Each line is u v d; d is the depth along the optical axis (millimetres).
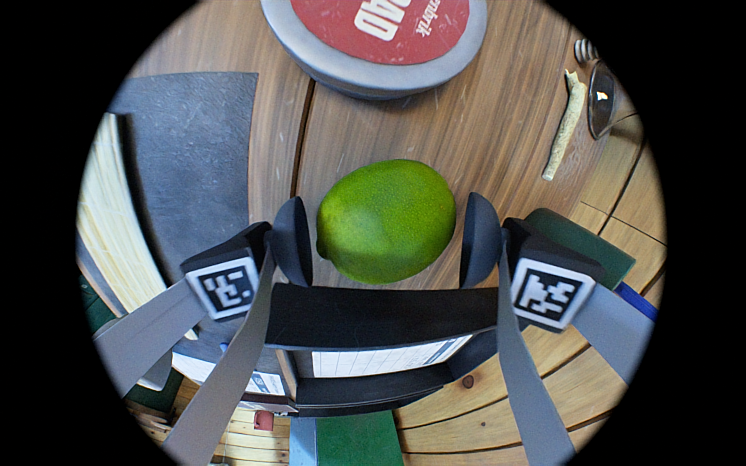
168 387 564
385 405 425
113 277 78
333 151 86
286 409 380
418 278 151
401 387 267
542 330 178
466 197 115
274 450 631
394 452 338
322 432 356
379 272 62
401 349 219
